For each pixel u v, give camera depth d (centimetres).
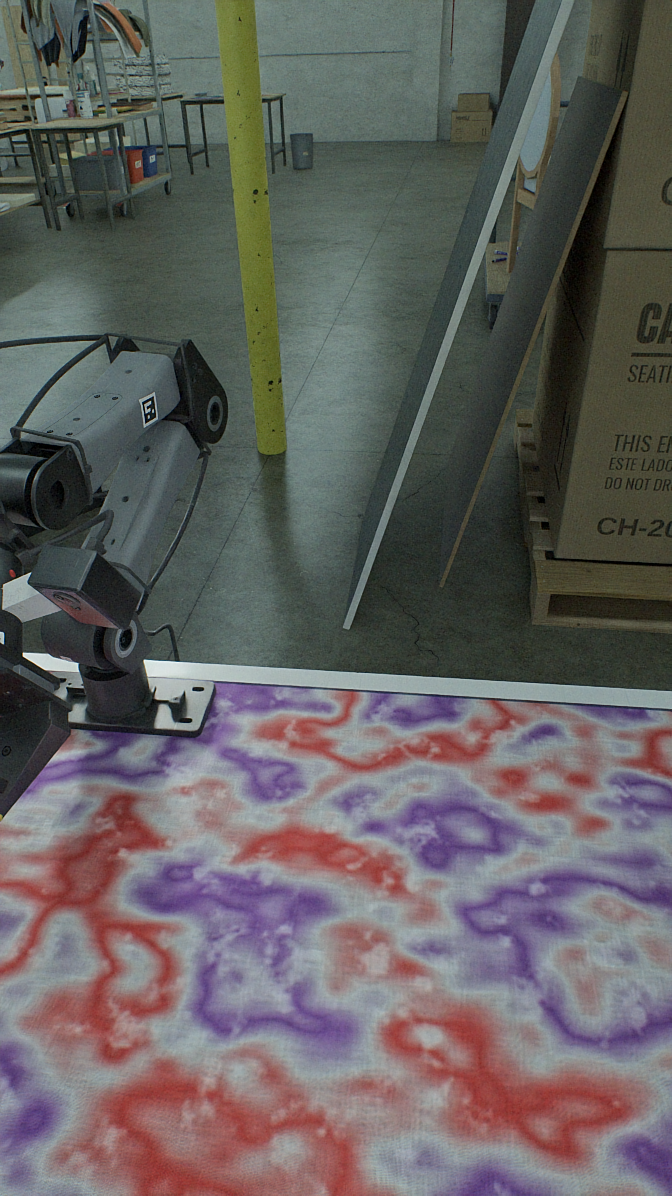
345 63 1180.1
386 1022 54.2
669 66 142.1
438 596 216.7
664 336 170.8
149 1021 54.7
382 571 227.8
